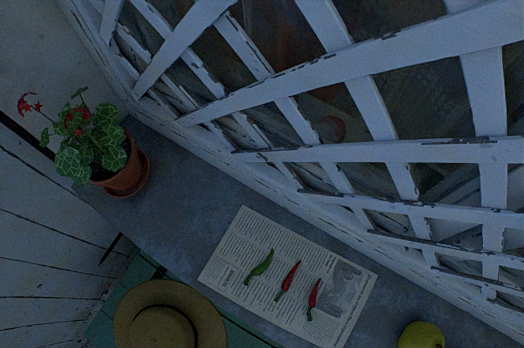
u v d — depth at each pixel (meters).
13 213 0.582
